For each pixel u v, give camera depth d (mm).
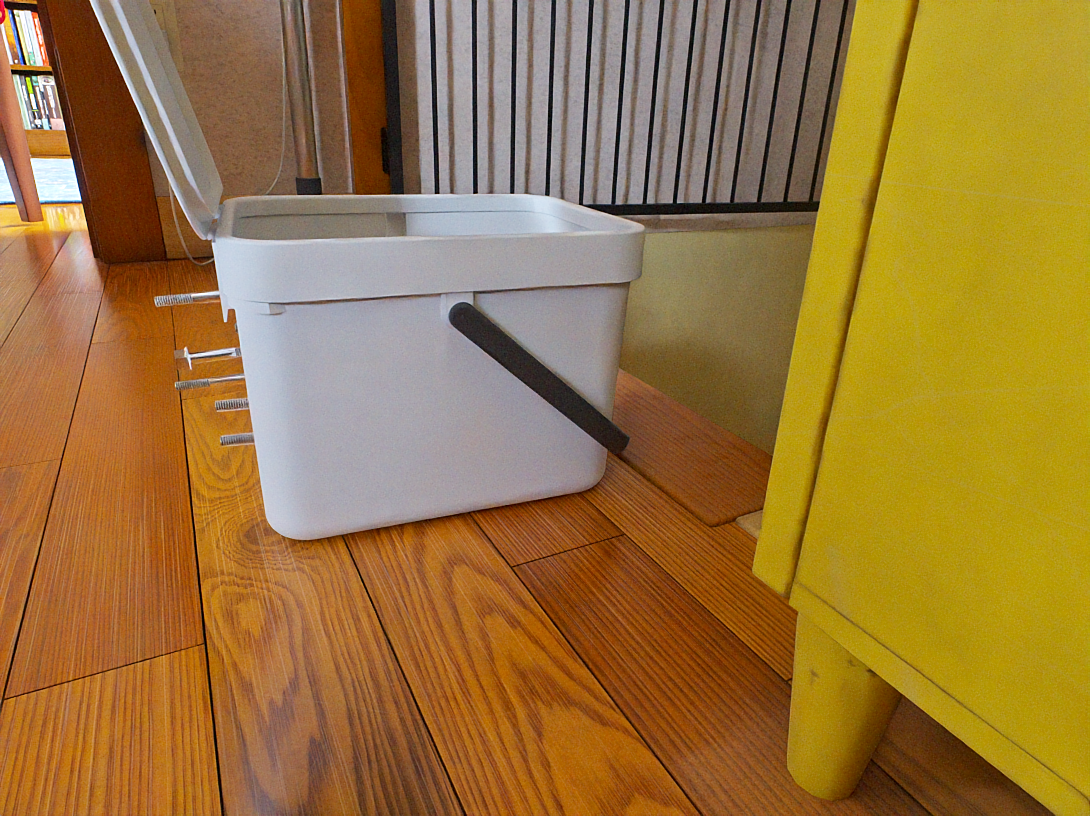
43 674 321
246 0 1094
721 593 393
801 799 275
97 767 277
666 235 1647
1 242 1251
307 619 361
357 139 1218
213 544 420
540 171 1437
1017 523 169
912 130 177
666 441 566
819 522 225
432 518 455
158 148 305
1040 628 168
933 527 189
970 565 182
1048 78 149
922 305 182
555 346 425
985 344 169
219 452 530
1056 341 155
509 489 457
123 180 1088
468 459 435
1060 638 164
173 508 455
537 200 567
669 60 1484
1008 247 161
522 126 1383
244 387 653
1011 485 169
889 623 207
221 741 290
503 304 400
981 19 159
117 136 1064
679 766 287
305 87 1092
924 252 179
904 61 181
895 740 303
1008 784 284
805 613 243
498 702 315
